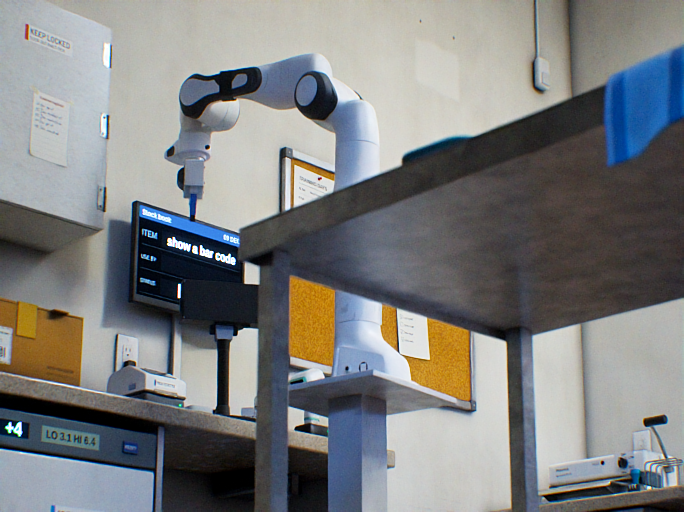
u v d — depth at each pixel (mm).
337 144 3467
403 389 3234
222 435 3483
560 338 5351
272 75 3639
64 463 3151
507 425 5040
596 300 2429
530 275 2303
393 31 4977
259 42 4502
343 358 3302
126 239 3994
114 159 4014
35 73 3575
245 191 4346
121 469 3254
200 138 3814
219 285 3770
